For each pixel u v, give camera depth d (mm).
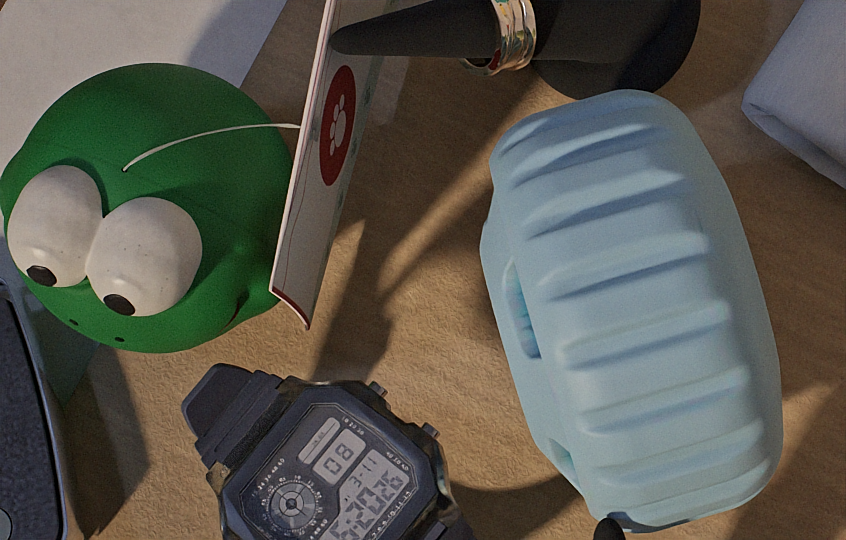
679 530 524
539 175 460
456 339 534
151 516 526
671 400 453
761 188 542
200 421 505
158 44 555
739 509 525
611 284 448
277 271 487
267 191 498
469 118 546
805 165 543
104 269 477
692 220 452
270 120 513
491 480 527
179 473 528
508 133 480
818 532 524
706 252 452
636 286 447
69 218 478
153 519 526
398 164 543
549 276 450
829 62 532
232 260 493
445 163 543
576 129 468
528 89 547
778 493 526
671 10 532
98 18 557
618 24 527
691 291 448
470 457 528
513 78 548
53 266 479
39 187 480
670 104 481
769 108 532
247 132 499
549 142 466
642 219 451
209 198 488
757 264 538
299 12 552
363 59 527
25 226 478
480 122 546
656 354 448
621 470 459
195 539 524
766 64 537
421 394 531
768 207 541
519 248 455
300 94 547
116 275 476
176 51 555
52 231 477
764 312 468
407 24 502
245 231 494
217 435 489
